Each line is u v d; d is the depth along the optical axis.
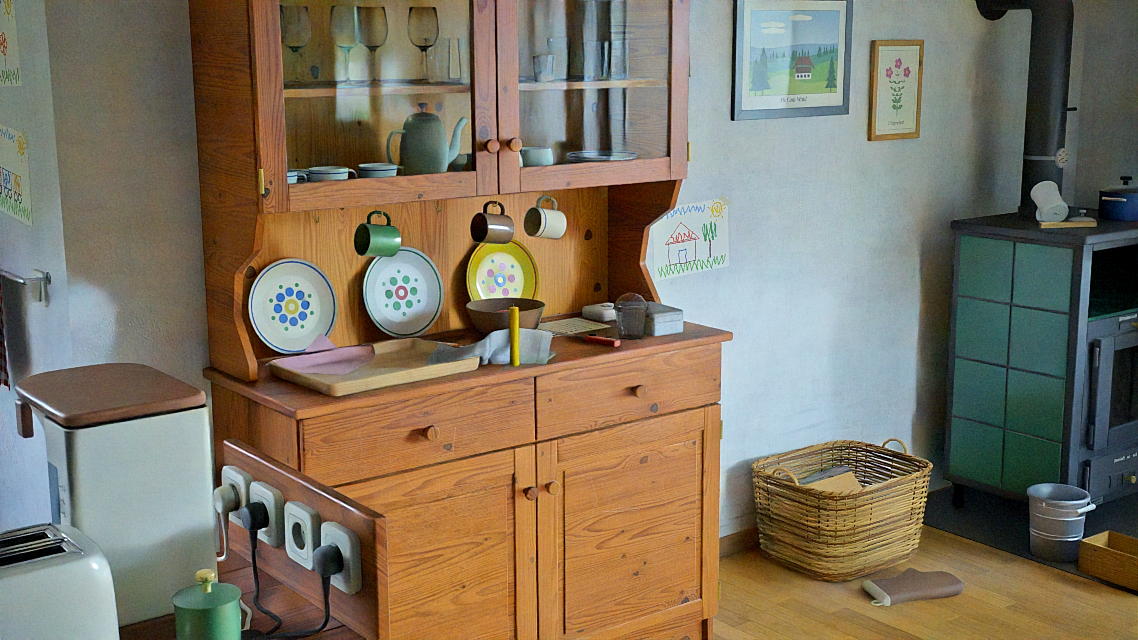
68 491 1.686
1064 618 3.955
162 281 3.185
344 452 2.986
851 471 4.492
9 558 1.570
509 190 3.314
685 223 4.129
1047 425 4.495
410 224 3.523
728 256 4.256
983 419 4.689
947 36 4.722
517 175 3.321
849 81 4.438
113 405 1.709
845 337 4.641
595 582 3.483
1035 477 4.555
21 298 3.338
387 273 3.493
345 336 3.459
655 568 3.602
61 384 1.815
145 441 1.724
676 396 3.553
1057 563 4.353
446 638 3.229
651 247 4.063
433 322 3.551
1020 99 5.017
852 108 4.492
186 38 3.134
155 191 3.143
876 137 4.556
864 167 4.570
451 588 3.216
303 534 1.902
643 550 3.567
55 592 1.537
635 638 3.594
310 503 1.879
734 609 4.017
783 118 4.311
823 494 4.118
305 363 3.205
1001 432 4.638
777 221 4.363
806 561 4.239
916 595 4.064
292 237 3.331
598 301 3.934
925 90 4.696
